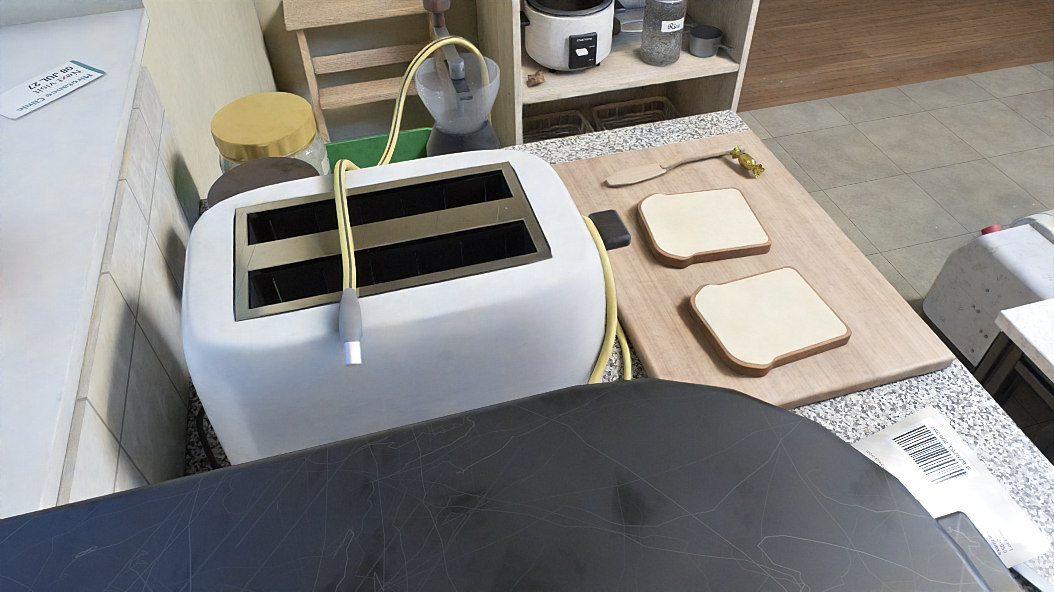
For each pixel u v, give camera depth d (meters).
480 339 0.423
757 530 0.188
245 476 0.201
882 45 2.949
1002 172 2.335
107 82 0.632
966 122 2.543
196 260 0.438
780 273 0.658
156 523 0.191
